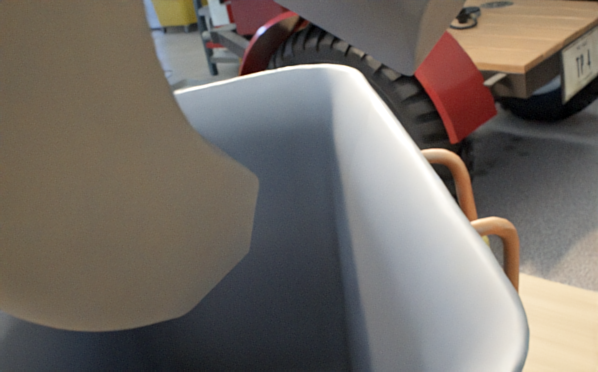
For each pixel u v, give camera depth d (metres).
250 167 0.276
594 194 2.119
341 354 0.305
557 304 0.326
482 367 0.105
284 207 0.282
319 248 0.288
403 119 1.730
